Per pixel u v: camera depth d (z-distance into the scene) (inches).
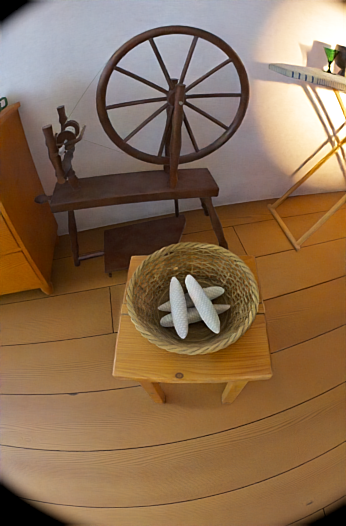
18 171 34.06
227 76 38.49
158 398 29.15
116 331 40.10
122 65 33.47
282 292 44.27
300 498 20.81
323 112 46.42
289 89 41.74
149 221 52.80
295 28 31.68
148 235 50.14
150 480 24.55
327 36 32.63
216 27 31.12
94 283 46.43
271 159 53.71
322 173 59.44
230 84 39.75
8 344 37.20
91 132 40.86
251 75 38.85
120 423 30.22
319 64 37.67
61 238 54.55
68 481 23.00
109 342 38.79
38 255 39.47
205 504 21.95
